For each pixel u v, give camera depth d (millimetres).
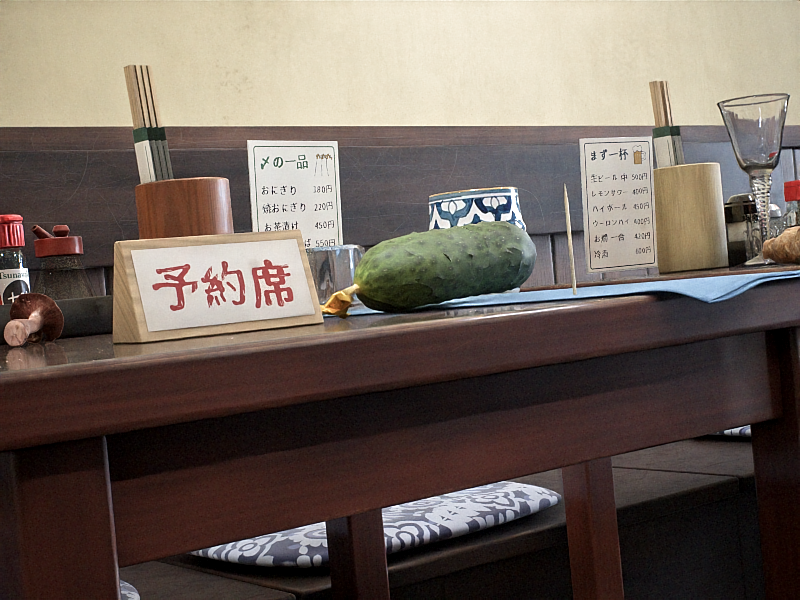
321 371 579
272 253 743
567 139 2080
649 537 1607
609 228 1455
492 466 686
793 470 838
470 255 817
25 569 518
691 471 1757
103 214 1572
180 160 1639
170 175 1109
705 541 1671
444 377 623
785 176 2436
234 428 592
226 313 716
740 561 1711
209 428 584
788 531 845
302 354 573
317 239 1214
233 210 1683
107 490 540
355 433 633
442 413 667
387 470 644
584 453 728
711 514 1680
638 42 2204
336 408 627
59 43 1570
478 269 819
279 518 604
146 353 543
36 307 905
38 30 1555
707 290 713
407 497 650
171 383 534
